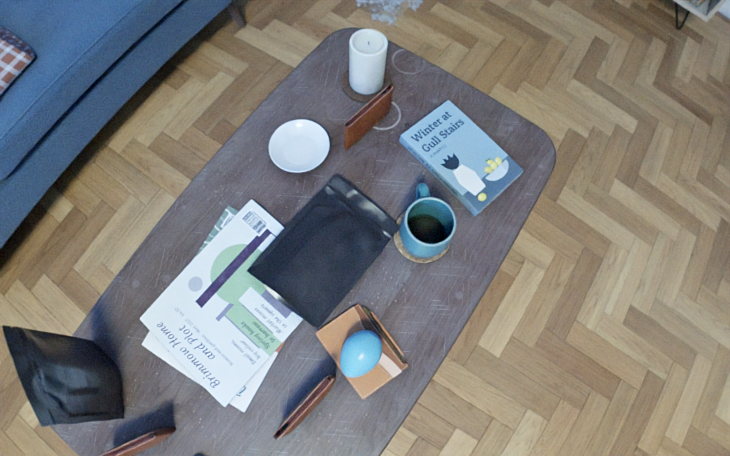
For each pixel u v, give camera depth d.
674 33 1.565
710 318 1.186
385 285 0.745
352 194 0.770
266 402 0.675
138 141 1.274
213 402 0.669
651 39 1.539
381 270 0.753
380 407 0.682
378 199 0.792
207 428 0.655
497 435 1.064
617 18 1.560
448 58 1.424
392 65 0.889
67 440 0.629
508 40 1.470
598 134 1.366
